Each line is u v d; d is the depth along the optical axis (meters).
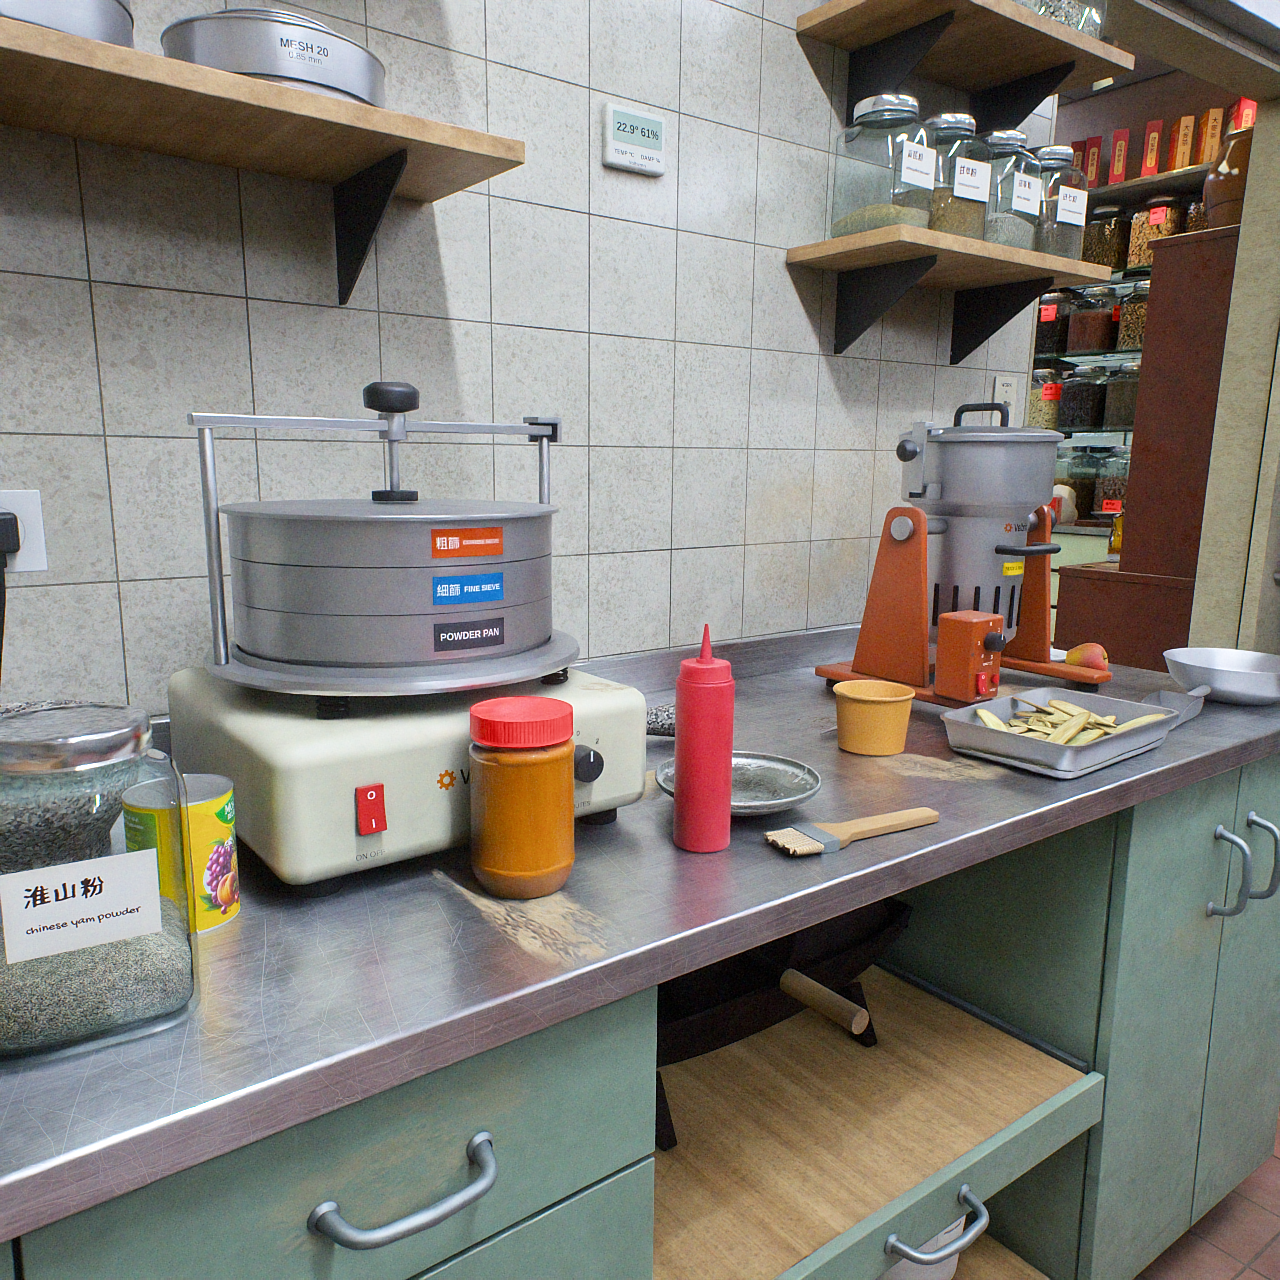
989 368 1.938
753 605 1.663
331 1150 0.643
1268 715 1.445
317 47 0.928
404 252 1.223
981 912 1.403
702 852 0.918
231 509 0.880
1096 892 1.265
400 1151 0.673
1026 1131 1.169
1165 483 3.026
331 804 0.793
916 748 1.258
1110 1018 1.272
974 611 1.404
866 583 1.823
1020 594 1.525
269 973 0.703
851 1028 1.111
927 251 1.487
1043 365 5.175
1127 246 4.710
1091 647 1.637
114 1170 0.540
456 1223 0.710
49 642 1.062
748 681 1.621
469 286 1.279
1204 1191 1.523
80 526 1.063
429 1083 0.679
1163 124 4.687
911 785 1.116
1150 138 4.419
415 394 0.949
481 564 0.877
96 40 0.822
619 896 0.828
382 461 1.246
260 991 0.680
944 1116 1.199
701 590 1.590
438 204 1.239
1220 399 2.733
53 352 1.026
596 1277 0.800
